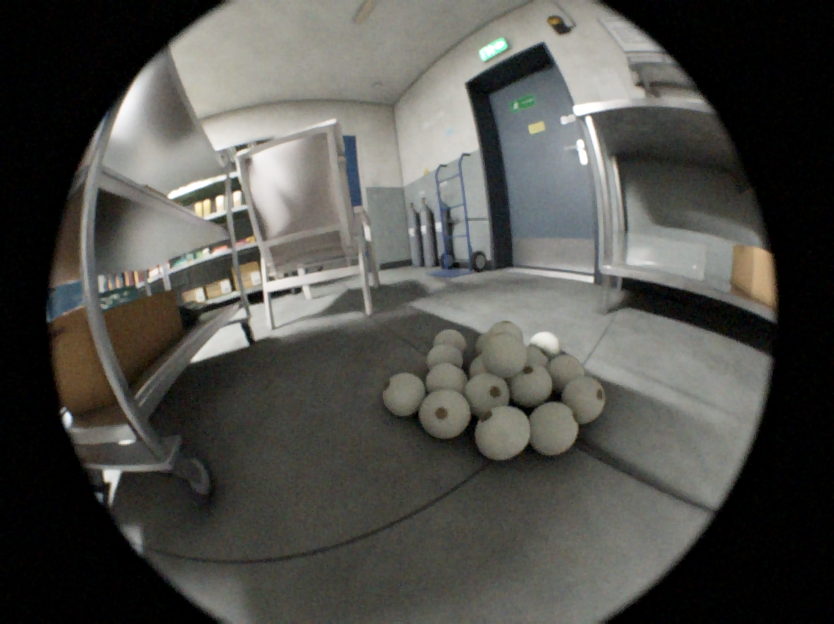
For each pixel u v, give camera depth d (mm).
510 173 1698
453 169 1944
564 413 230
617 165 686
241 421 360
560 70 609
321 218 880
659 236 645
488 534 155
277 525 160
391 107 2374
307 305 1431
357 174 2485
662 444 147
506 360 320
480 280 1540
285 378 540
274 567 96
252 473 238
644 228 722
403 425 361
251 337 790
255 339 874
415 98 1945
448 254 2163
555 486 189
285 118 1739
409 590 96
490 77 1154
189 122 201
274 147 640
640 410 236
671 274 428
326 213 872
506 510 181
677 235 529
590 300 849
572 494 167
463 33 860
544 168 1389
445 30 838
